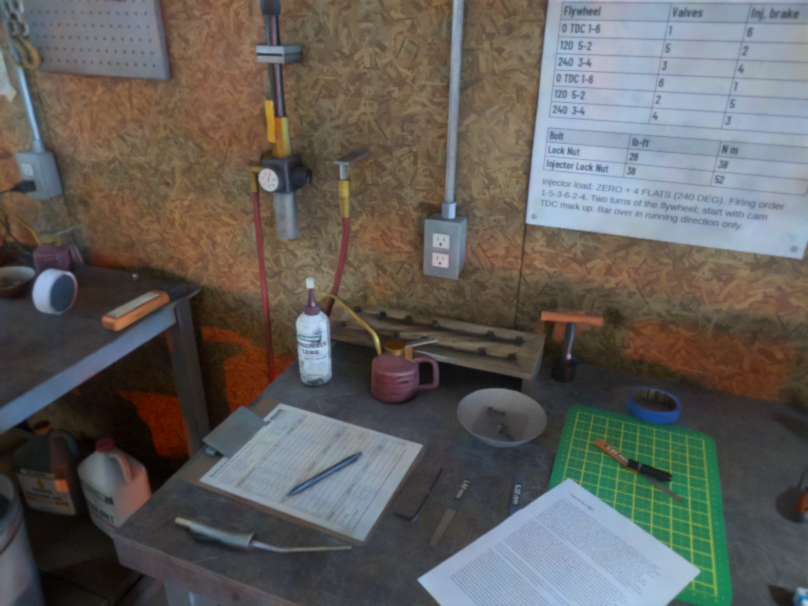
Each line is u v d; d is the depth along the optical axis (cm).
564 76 101.5
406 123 115.8
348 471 92.6
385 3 108.0
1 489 141.8
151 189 146.8
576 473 92.8
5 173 164.1
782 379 109.1
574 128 104.3
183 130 136.0
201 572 77.6
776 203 97.5
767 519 85.4
